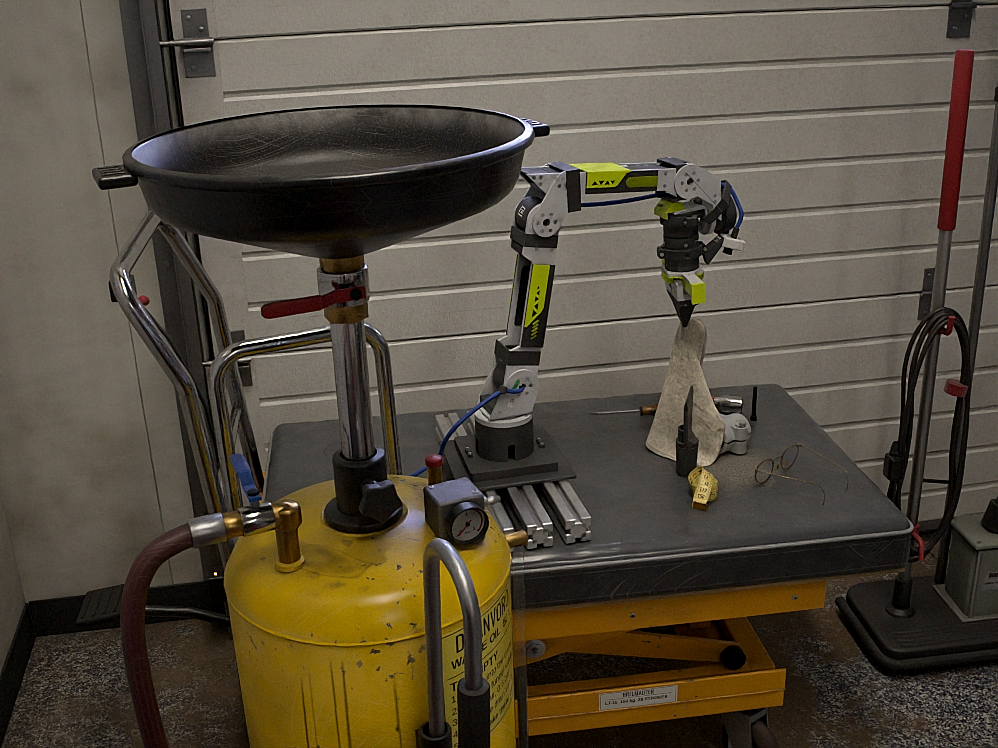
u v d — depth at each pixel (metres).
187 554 2.393
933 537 2.174
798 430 2.009
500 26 2.057
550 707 1.799
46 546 2.328
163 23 2.000
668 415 1.915
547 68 2.100
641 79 2.139
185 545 1.144
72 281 2.139
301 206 0.957
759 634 2.321
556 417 2.101
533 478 1.769
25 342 2.165
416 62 2.053
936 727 2.028
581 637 1.790
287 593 1.180
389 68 2.048
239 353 1.397
